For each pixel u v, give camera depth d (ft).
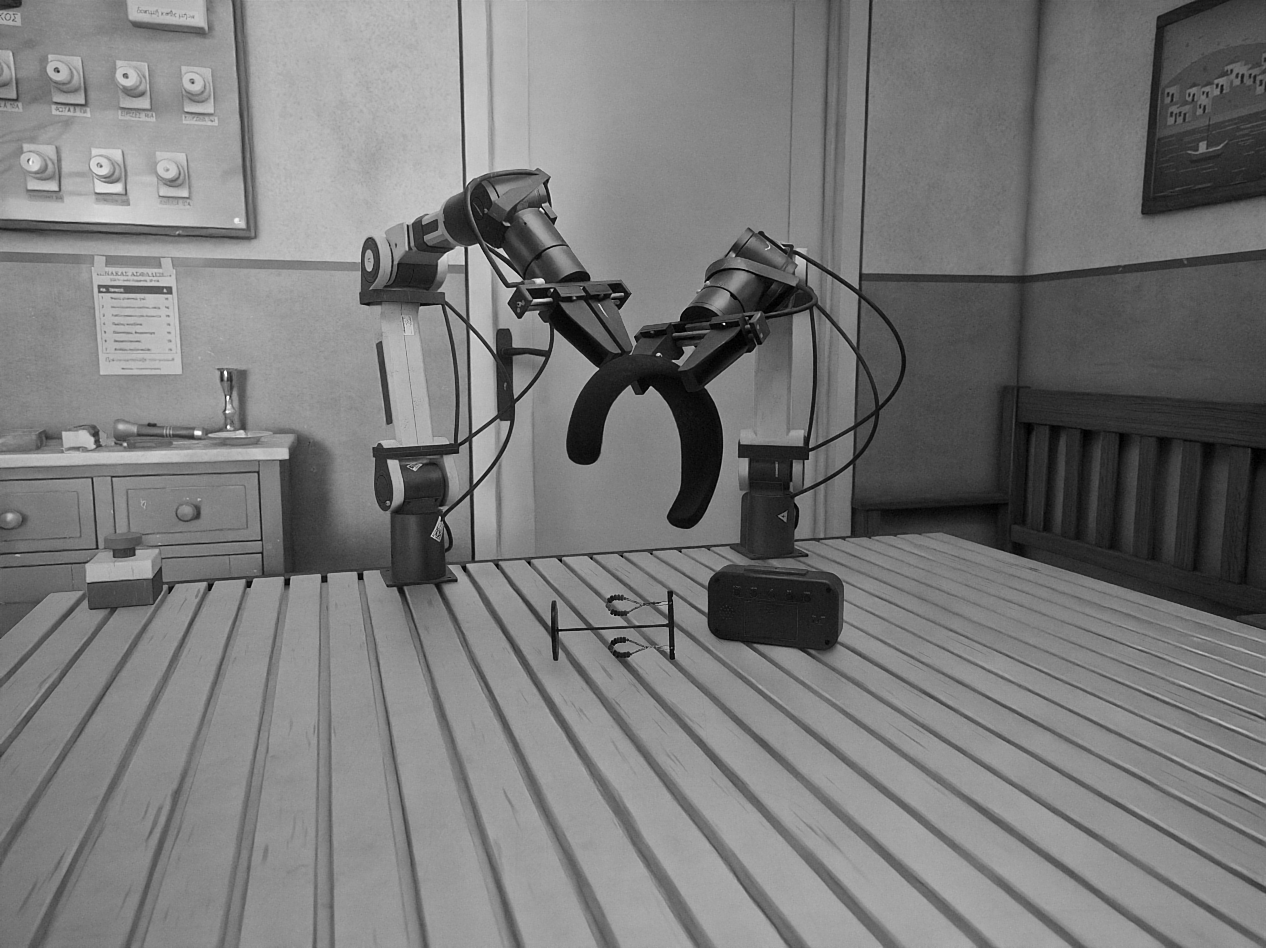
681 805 2.203
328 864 1.962
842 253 7.742
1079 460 7.475
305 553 6.913
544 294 3.156
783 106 7.740
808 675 2.949
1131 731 2.538
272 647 3.247
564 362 7.523
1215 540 6.492
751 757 2.364
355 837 1.988
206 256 6.498
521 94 7.168
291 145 6.552
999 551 4.723
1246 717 2.642
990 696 2.795
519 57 7.131
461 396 7.069
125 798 2.170
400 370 4.072
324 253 6.693
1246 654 3.174
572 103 7.289
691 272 7.708
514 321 7.364
